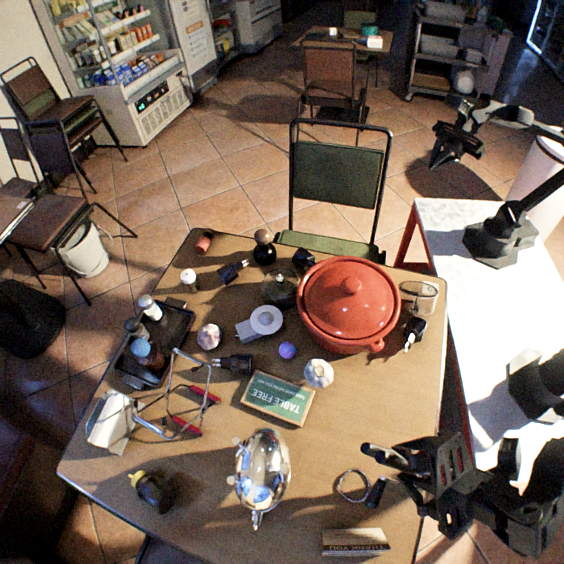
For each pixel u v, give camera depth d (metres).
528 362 0.721
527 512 0.217
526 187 1.415
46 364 1.446
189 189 2.207
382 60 3.738
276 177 2.212
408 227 1.221
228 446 0.566
